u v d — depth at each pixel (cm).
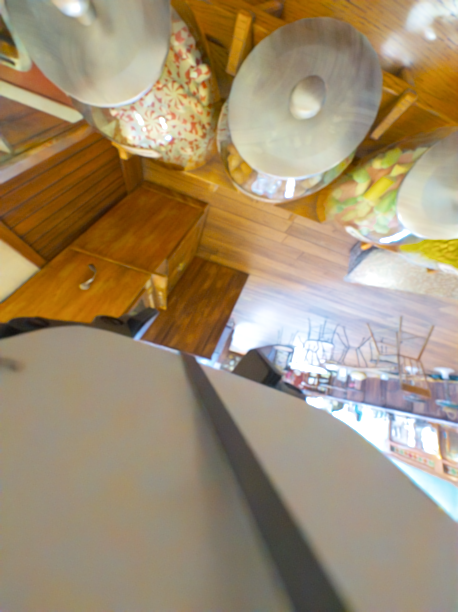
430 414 401.2
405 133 30.3
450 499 503.7
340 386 566.4
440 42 22.6
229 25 19.3
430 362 363.2
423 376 215.0
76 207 107.0
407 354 354.9
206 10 18.7
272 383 10.2
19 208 81.2
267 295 277.7
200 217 148.1
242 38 18.6
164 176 141.7
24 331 5.9
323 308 270.9
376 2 21.3
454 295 134.3
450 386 394.8
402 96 19.6
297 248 175.3
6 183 72.7
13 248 85.6
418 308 213.5
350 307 249.3
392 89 19.9
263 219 154.9
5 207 76.4
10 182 73.7
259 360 11.8
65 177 92.4
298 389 10.0
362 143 32.7
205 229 182.9
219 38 21.3
